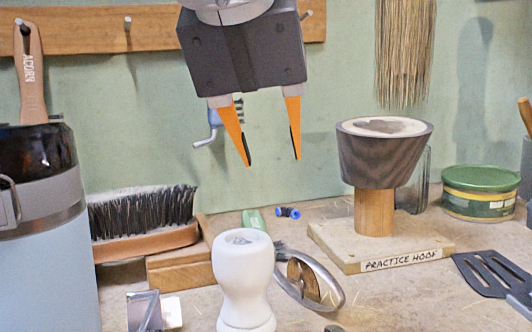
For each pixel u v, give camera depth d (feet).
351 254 2.173
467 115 3.099
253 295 1.582
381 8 2.777
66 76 2.423
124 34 2.391
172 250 2.167
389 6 2.693
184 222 2.190
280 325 1.831
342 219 2.531
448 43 2.943
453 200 2.637
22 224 0.953
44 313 1.008
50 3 2.333
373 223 2.312
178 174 2.688
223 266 1.541
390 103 2.860
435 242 2.270
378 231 2.322
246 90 1.352
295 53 1.288
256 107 2.717
